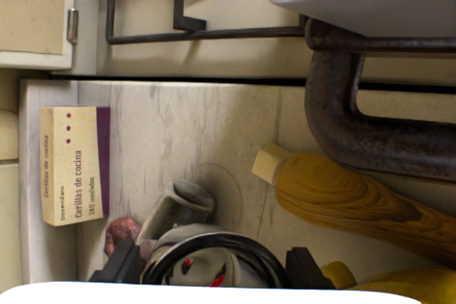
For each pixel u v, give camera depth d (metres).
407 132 0.134
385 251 0.309
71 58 0.476
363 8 0.095
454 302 0.191
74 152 0.445
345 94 0.149
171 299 0.096
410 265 0.299
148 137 0.441
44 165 0.440
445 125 0.131
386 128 0.138
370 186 0.284
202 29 0.412
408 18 0.102
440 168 0.128
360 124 0.144
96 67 0.516
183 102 0.412
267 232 0.367
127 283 0.148
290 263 0.167
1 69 0.456
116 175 0.474
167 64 0.449
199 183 0.406
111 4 0.474
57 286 0.100
